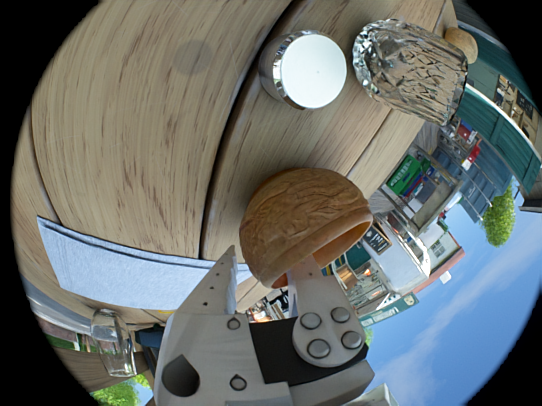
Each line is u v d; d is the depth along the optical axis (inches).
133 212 2.43
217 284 2.47
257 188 3.84
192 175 2.74
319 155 4.09
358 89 2.90
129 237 2.72
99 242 2.06
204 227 4.45
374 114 3.78
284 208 2.55
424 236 140.72
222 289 2.36
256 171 3.50
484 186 63.27
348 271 84.15
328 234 2.33
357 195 2.78
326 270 84.15
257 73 2.02
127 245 2.82
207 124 2.21
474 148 52.87
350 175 5.75
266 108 2.50
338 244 4.86
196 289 2.25
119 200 2.05
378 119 4.03
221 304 2.02
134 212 2.44
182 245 4.01
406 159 47.38
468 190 80.03
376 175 7.07
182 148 2.26
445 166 101.55
